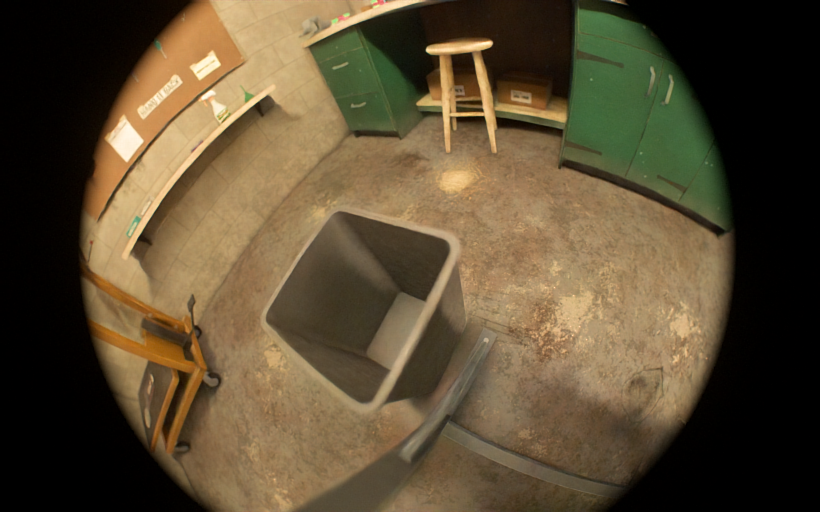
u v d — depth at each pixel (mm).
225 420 736
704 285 426
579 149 816
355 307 664
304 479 544
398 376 274
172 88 584
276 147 1341
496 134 1277
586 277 694
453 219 1012
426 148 1372
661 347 440
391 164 1375
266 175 1361
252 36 805
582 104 642
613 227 746
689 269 498
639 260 633
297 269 444
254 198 1344
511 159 1121
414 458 222
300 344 402
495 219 949
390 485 144
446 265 342
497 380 624
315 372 304
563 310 668
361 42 911
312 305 507
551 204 904
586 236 773
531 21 793
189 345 832
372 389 378
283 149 1393
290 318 455
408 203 1144
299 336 462
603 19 308
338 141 1766
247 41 801
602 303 624
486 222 954
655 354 442
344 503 96
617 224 745
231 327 1052
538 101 1033
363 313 711
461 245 930
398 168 1331
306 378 792
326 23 904
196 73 657
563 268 744
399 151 1435
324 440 634
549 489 357
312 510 75
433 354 445
